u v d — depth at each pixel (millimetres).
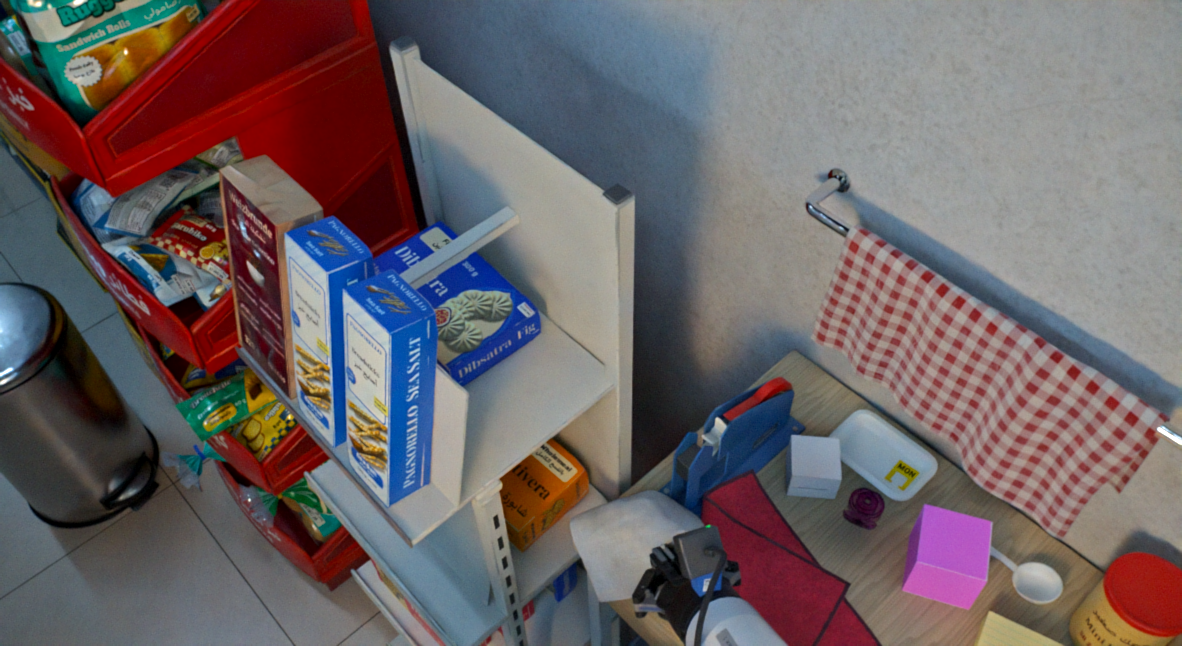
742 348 1500
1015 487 1087
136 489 2226
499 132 1006
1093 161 881
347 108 1379
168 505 2271
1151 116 818
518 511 1277
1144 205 867
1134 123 833
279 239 945
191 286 1452
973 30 900
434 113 1099
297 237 922
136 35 1136
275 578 2145
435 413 959
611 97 1396
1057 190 926
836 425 1302
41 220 2900
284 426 1718
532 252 1105
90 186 1589
